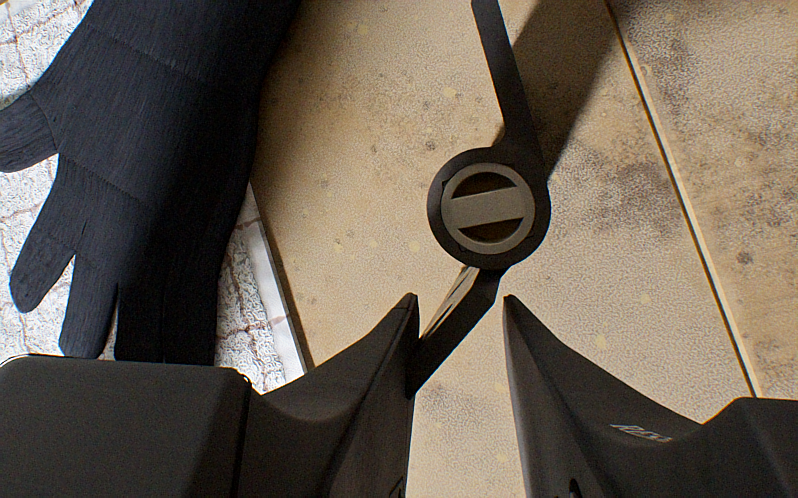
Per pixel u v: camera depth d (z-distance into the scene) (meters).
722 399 0.181
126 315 0.254
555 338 0.102
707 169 0.182
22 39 0.280
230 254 0.240
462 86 0.209
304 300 0.232
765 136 0.176
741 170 0.179
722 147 0.180
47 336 0.276
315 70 0.229
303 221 0.232
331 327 0.228
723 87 0.180
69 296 0.265
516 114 0.108
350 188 0.225
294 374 0.230
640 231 0.189
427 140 0.214
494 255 0.109
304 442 0.053
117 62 0.255
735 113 0.179
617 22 0.192
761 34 0.176
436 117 0.212
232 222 0.235
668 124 0.186
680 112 0.184
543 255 0.200
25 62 0.279
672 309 0.186
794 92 0.174
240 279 0.238
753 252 0.178
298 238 0.233
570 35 0.196
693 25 0.183
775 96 0.175
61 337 0.267
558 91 0.197
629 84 0.189
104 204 0.258
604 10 0.192
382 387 0.089
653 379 0.188
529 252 0.107
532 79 0.200
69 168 0.265
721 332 0.181
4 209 0.285
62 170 0.266
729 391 0.181
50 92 0.268
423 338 0.127
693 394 0.184
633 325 0.190
